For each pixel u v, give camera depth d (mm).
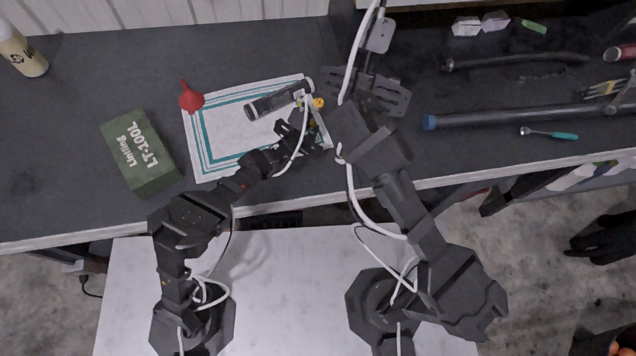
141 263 860
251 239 908
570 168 1395
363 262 905
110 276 841
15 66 988
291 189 937
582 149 1074
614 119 1138
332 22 1209
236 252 890
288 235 921
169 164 870
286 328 821
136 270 852
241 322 819
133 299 823
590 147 1080
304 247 910
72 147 940
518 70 1203
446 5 1303
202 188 918
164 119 1002
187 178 927
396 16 1275
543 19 1334
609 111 1071
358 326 827
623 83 1169
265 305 840
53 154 927
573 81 1200
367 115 421
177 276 535
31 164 910
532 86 1175
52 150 932
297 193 933
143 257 867
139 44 1119
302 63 1138
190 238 487
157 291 835
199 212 530
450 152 1030
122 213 871
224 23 1190
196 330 679
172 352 773
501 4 1352
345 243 924
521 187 1671
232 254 887
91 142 952
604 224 2029
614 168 1761
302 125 777
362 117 404
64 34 1113
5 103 984
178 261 503
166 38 1140
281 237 917
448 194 1424
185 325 648
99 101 1012
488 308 446
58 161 919
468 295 450
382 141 402
